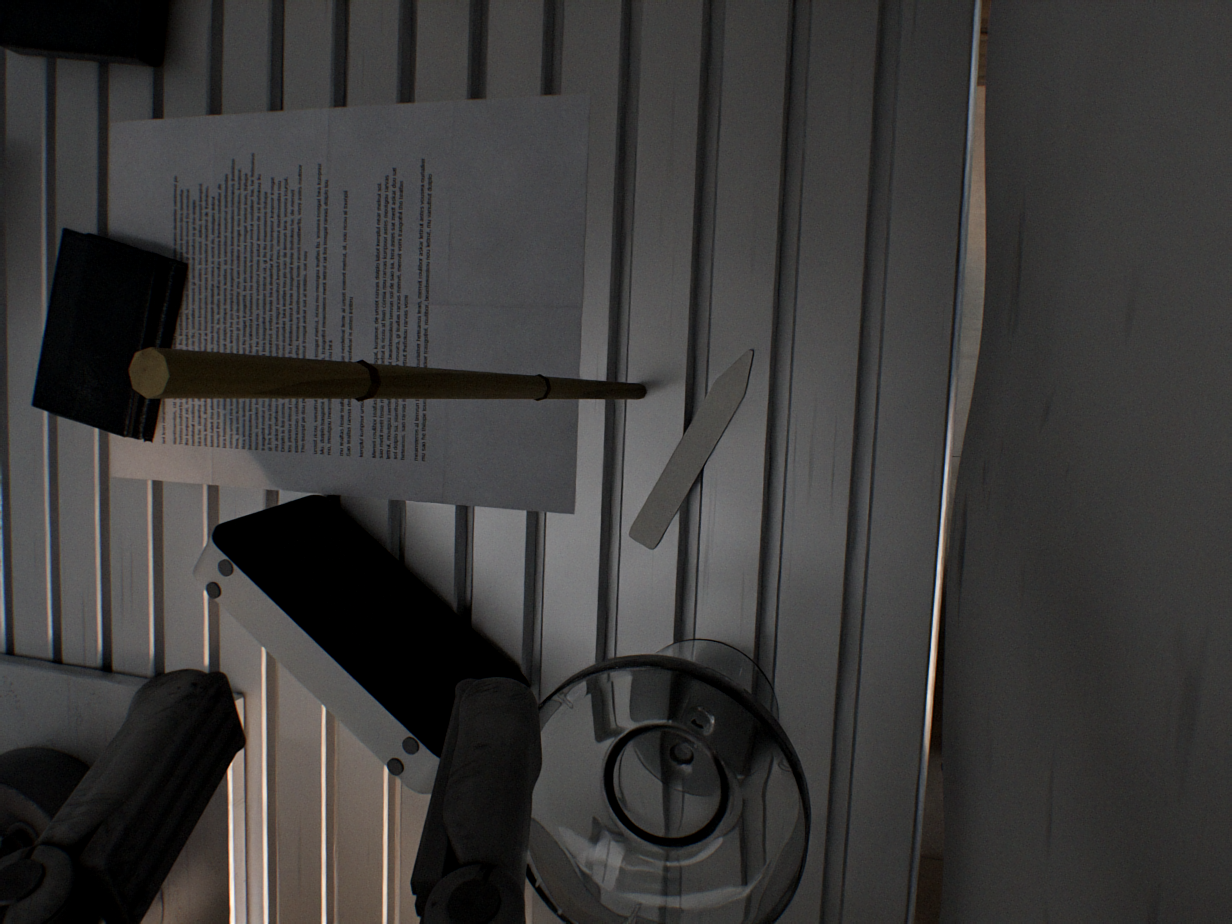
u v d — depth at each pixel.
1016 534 0.245
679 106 0.417
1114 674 0.147
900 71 0.390
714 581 0.430
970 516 0.339
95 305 0.493
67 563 0.537
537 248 0.440
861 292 0.401
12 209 0.528
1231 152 0.122
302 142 0.471
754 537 0.423
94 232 0.513
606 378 0.436
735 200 0.413
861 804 0.419
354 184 0.465
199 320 0.497
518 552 0.456
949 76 0.384
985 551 0.294
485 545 0.461
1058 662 0.185
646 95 0.420
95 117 0.507
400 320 0.463
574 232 0.435
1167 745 0.121
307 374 0.167
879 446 0.404
